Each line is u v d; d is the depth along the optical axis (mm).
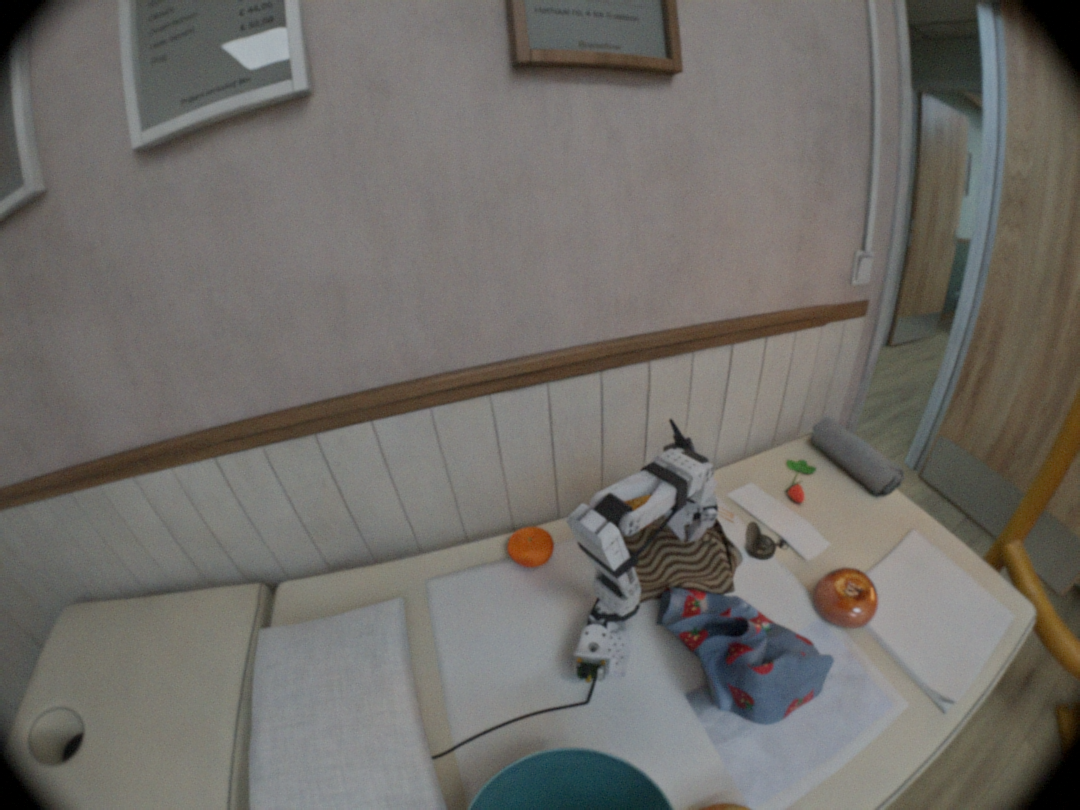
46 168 270
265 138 385
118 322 411
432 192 483
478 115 450
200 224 404
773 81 507
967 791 423
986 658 305
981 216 949
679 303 664
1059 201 596
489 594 587
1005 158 741
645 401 736
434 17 370
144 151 330
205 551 618
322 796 276
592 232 567
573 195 534
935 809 434
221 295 455
